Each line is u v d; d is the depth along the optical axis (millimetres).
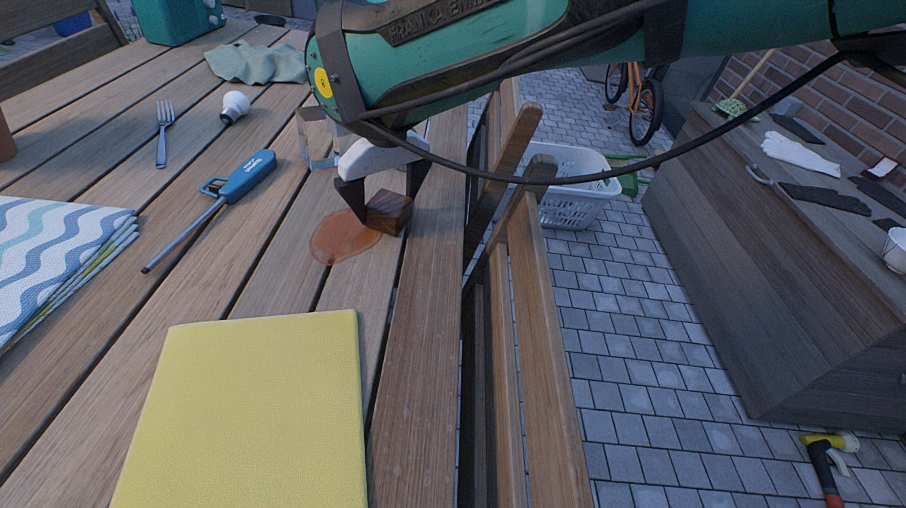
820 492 1141
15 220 466
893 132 1457
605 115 3004
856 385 1084
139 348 391
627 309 1554
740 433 1238
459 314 484
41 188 529
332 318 444
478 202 785
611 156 2379
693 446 1183
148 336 402
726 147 1521
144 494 305
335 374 396
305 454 342
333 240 543
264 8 3500
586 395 1253
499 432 416
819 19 165
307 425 359
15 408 337
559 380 332
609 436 1166
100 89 737
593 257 1754
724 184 1505
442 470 353
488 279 600
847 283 1022
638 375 1337
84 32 925
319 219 569
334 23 257
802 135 1607
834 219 1145
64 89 718
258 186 602
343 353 414
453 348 447
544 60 188
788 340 1163
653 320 1533
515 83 837
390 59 246
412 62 238
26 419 332
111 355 382
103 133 639
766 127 1636
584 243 1818
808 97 1819
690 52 197
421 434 373
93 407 347
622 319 1512
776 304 1218
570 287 1595
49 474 308
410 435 371
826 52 1761
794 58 1922
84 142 615
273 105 795
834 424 1248
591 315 1503
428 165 555
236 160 642
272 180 618
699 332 1525
